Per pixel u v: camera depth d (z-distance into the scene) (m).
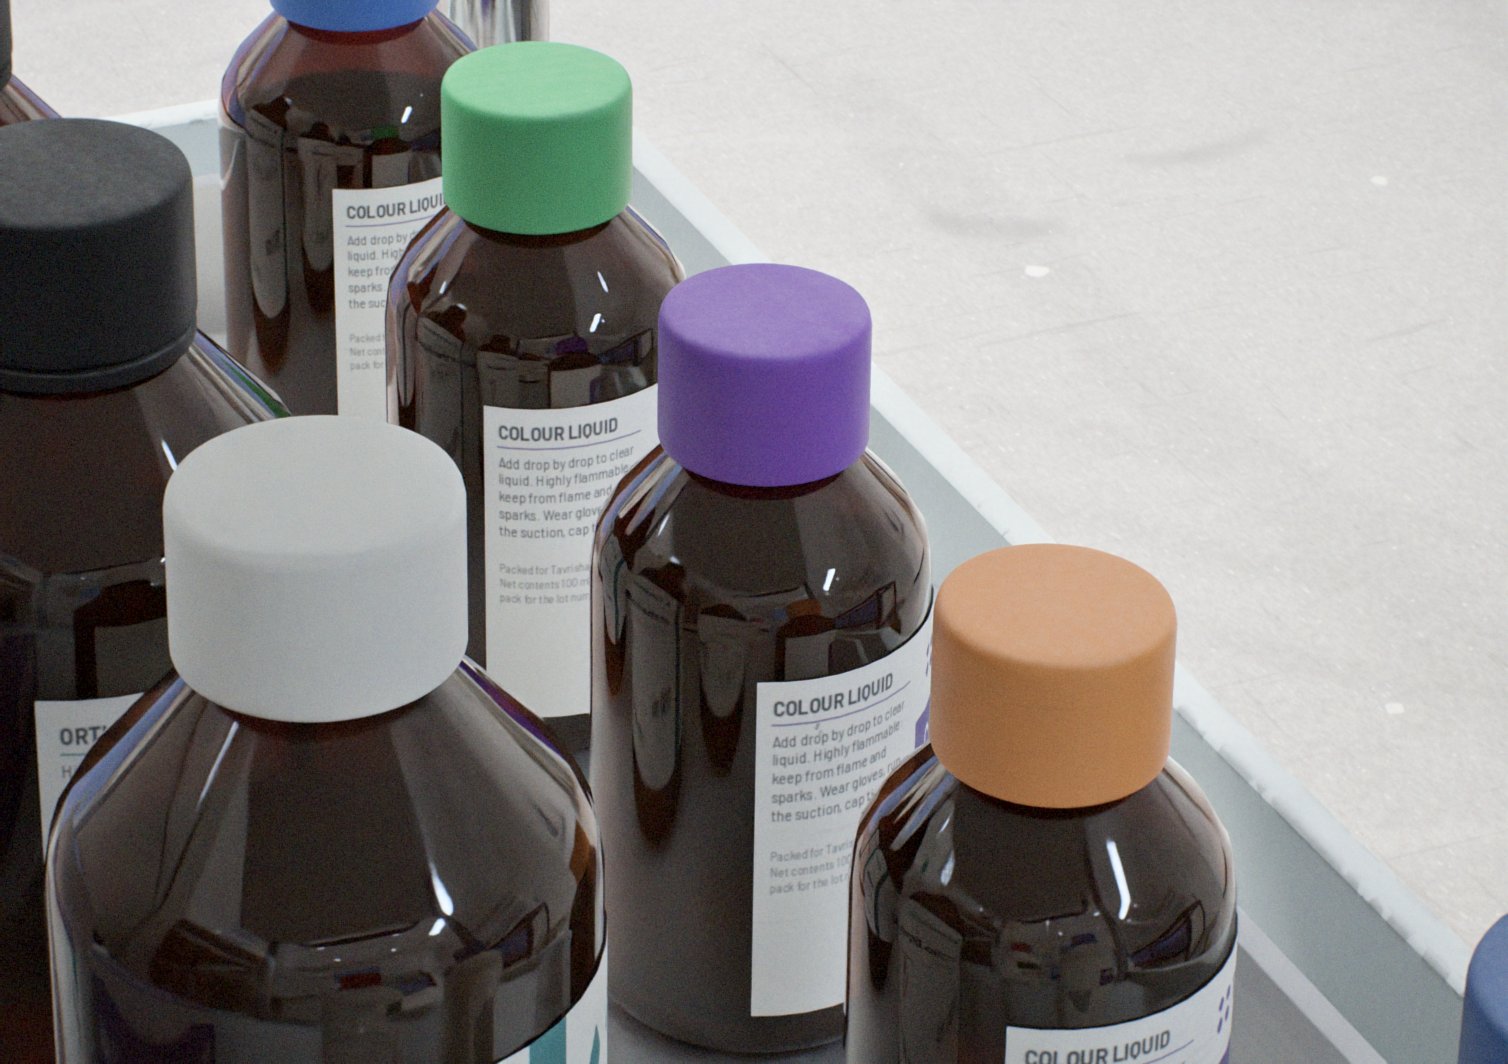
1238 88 2.278
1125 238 2.107
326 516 0.429
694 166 2.174
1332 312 2.038
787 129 2.218
